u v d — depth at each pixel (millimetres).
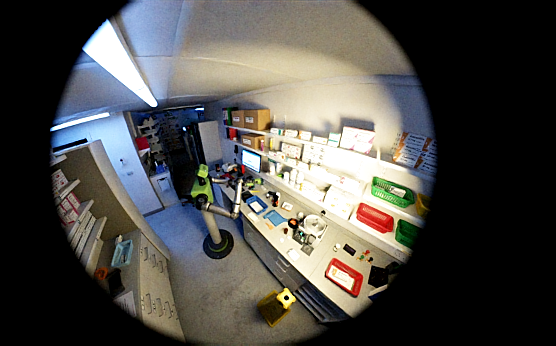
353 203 860
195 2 151
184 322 820
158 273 1030
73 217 520
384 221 626
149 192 2228
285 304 556
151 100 903
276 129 1138
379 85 523
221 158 3232
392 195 488
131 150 1826
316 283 640
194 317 883
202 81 810
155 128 2872
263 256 1353
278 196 1378
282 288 1167
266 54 433
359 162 764
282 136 1083
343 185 738
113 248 844
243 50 393
